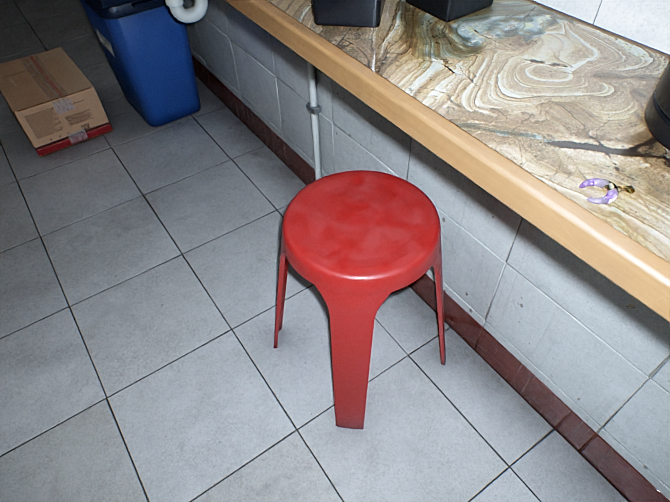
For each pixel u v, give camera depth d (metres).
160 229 1.542
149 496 1.027
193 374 1.207
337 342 0.927
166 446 1.094
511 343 1.090
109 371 1.219
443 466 1.050
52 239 1.525
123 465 1.069
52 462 1.078
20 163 1.780
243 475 1.048
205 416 1.136
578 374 0.952
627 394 0.870
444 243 1.132
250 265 1.435
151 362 1.233
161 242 1.505
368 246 0.867
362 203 0.941
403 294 1.351
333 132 1.344
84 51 2.335
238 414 1.137
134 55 1.684
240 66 1.688
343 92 1.205
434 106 0.513
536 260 0.907
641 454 0.910
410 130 0.529
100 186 1.687
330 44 0.612
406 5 0.678
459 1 0.626
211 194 1.645
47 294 1.383
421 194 0.948
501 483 1.025
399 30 0.630
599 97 0.515
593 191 0.421
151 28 1.661
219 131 1.884
